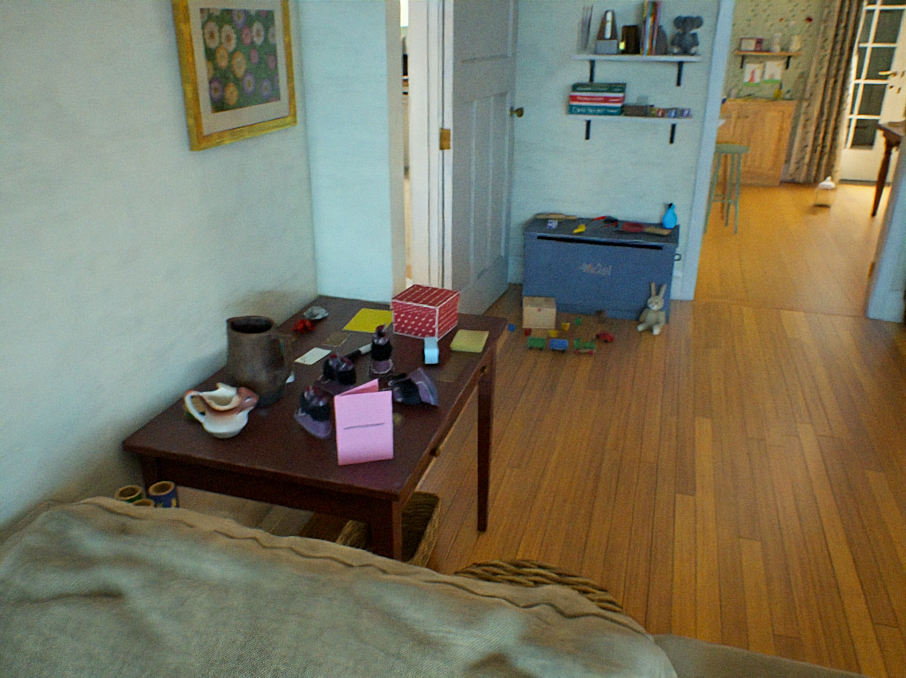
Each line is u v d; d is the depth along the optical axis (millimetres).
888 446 2859
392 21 2001
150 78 1481
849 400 3206
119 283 1465
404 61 7996
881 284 4009
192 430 1536
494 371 2159
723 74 3848
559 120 4187
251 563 945
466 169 3555
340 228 2222
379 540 1426
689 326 3973
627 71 3989
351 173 2144
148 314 1559
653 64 3940
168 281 1610
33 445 1305
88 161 1350
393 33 2017
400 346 1937
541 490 2578
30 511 1316
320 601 900
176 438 1506
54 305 1313
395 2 2005
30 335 1270
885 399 3216
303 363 1838
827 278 4732
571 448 2833
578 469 2700
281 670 842
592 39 3980
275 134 1967
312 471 1399
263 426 1552
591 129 4155
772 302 4312
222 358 1849
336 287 2303
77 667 874
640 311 4027
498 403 3162
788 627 2001
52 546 990
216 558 950
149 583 937
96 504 1063
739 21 7221
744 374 3436
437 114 3274
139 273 1517
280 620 883
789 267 4940
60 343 1337
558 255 4042
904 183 3797
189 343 1710
